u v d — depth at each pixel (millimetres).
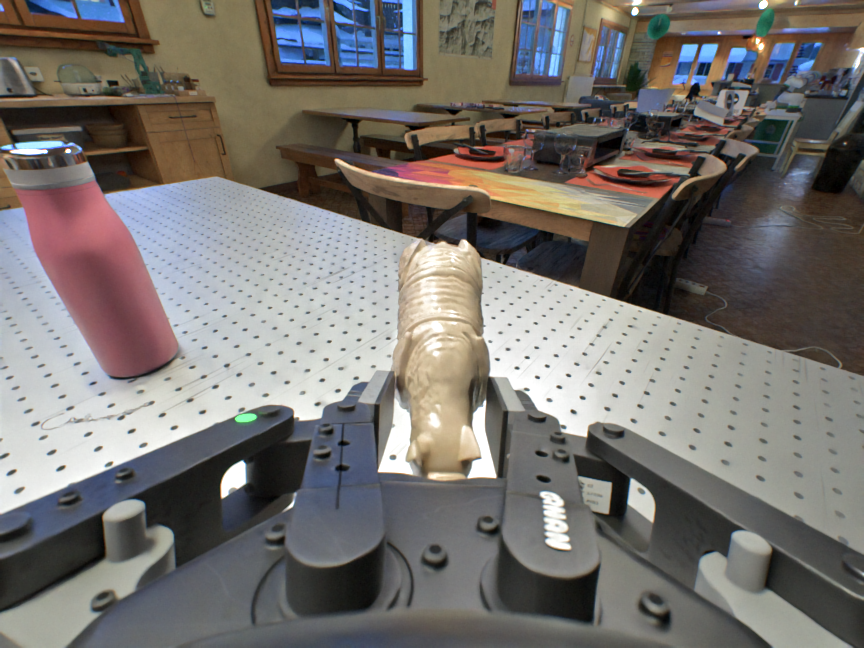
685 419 377
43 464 317
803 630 54
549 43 7309
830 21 8720
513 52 6456
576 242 3002
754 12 9278
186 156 2786
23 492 296
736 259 2793
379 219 1093
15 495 294
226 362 433
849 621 52
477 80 5971
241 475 313
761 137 7091
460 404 135
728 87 8903
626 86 11126
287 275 621
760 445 353
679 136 2340
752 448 349
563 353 463
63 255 330
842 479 324
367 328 498
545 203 1090
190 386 399
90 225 335
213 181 1124
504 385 135
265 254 689
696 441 355
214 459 77
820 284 2475
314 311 530
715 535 69
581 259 1546
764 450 348
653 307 2170
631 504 300
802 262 2777
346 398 125
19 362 424
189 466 72
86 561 58
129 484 66
